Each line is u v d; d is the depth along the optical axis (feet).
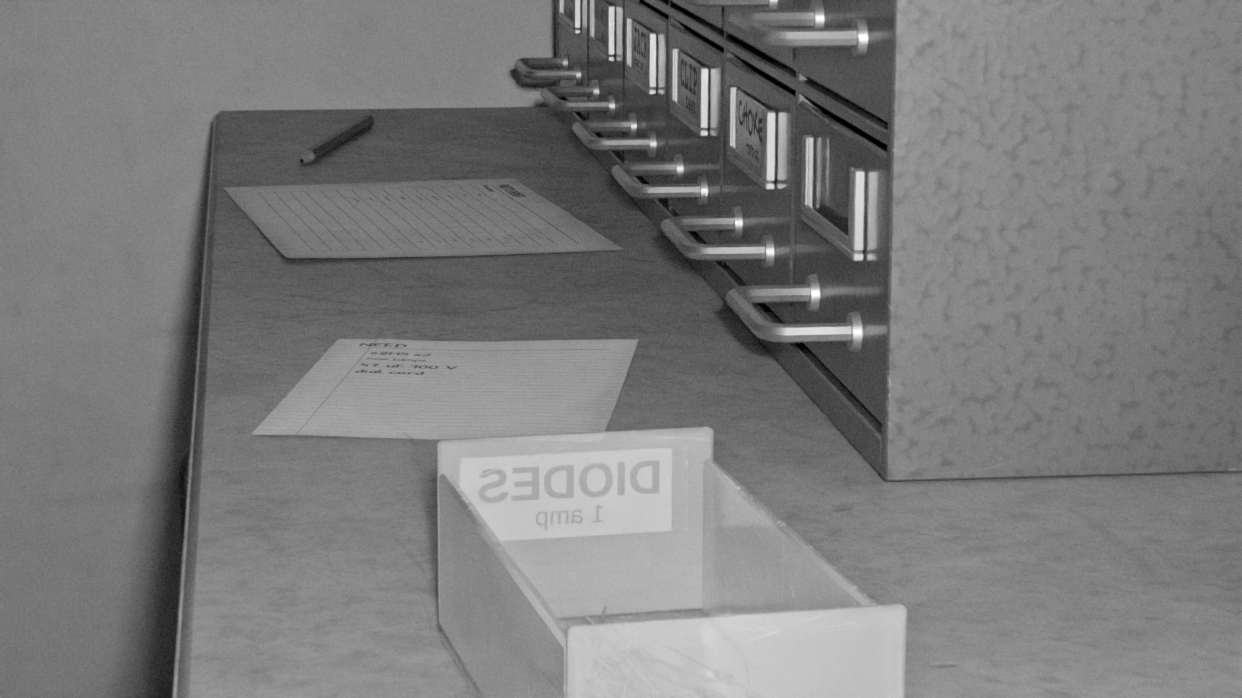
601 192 4.504
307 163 4.821
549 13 6.205
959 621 2.259
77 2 6.076
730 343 3.337
